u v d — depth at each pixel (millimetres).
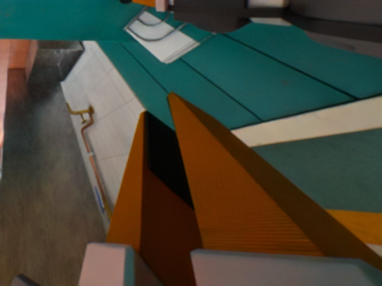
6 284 591
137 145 58
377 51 67
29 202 792
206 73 429
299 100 292
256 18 104
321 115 267
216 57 411
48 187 863
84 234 755
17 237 690
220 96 398
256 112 340
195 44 240
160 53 274
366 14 62
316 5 73
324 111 265
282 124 304
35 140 1046
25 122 1129
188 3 133
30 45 1230
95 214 826
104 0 270
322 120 266
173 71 514
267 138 320
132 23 343
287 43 309
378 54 68
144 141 57
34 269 635
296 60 298
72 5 259
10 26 258
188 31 242
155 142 56
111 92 811
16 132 1054
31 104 1266
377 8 59
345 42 72
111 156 776
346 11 66
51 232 730
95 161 900
